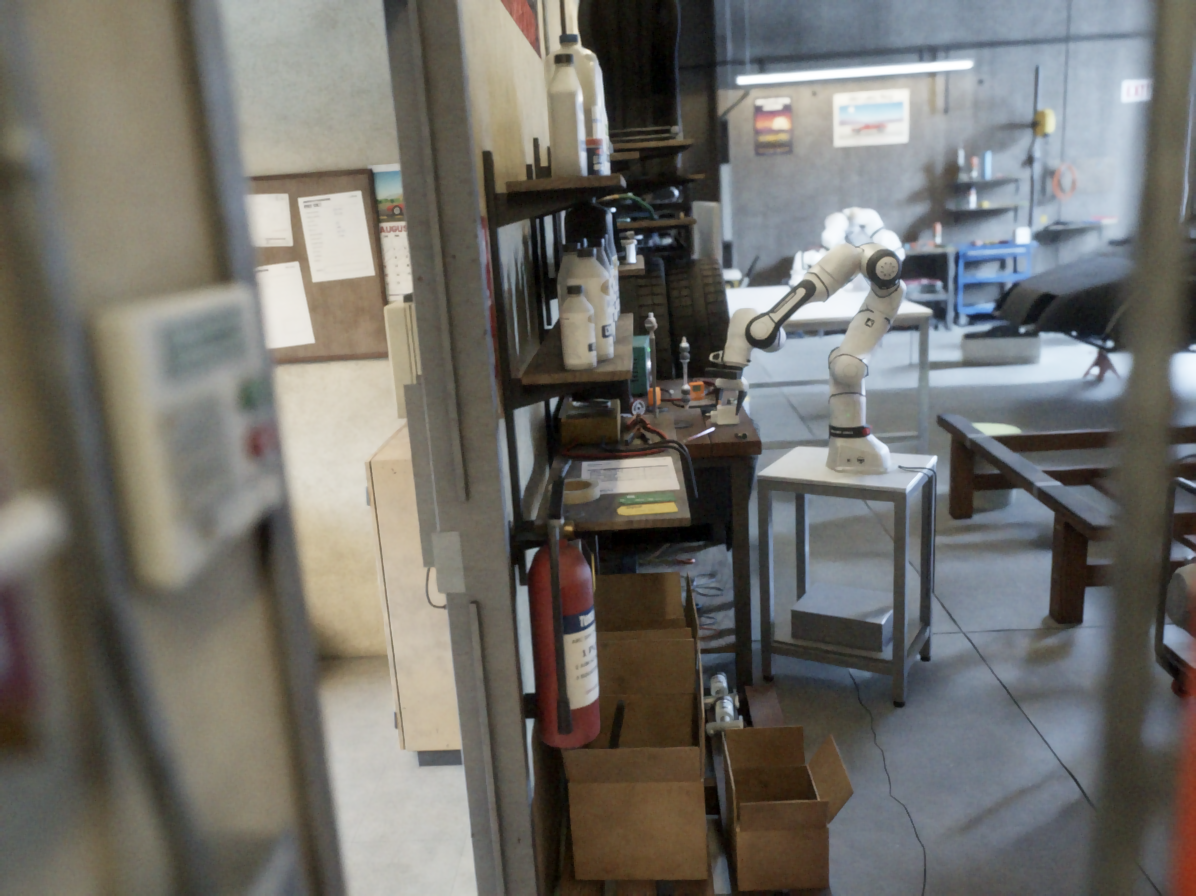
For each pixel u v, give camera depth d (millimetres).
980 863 2425
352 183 3332
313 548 3675
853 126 11034
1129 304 419
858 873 2418
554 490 2028
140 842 539
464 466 1815
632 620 3042
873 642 3222
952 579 4148
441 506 1836
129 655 497
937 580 4148
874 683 3329
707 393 3651
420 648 2894
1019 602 3885
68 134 504
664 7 4603
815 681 3368
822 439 5676
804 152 11122
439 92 1657
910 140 11049
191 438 566
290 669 744
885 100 10955
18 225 443
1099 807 475
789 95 10979
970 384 8007
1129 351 423
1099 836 478
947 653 3506
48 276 449
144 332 519
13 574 389
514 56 2503
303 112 3295
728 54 10769
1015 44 10709
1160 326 412
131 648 498
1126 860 473
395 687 2930
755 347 3045
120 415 518
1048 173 11064
